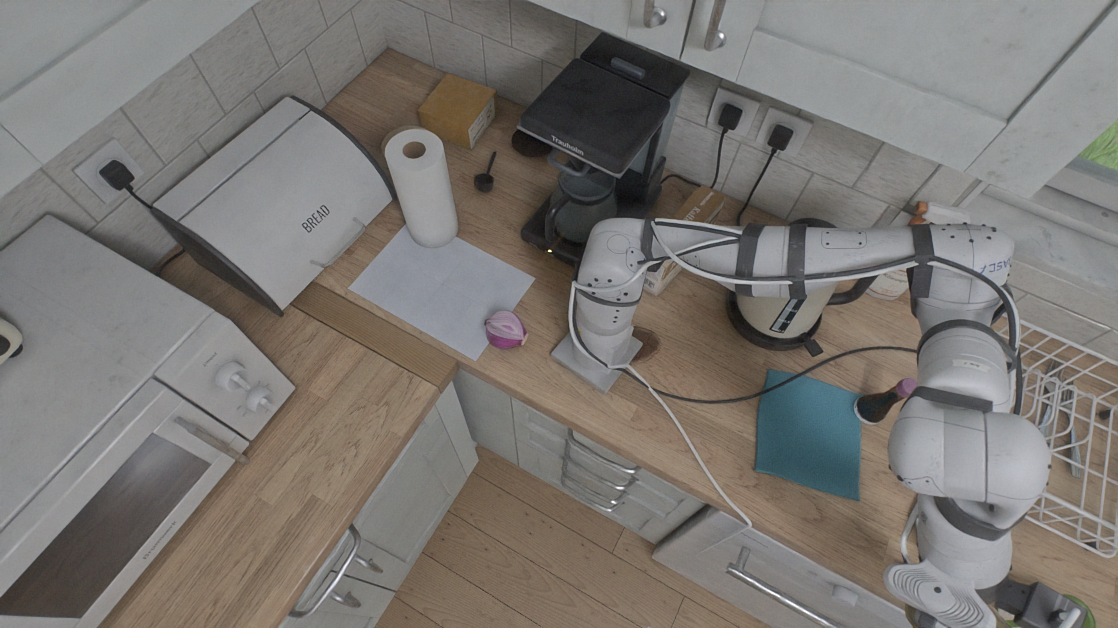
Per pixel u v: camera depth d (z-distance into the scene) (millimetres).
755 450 1042
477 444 1941
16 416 744
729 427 1059
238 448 971
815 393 1094
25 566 700
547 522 1844
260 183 1070
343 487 982
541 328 1135
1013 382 632
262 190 1067
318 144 1125
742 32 649
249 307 1130
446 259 1198
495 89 1421
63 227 877
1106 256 1065
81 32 585
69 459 726
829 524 988
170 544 931
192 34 677
